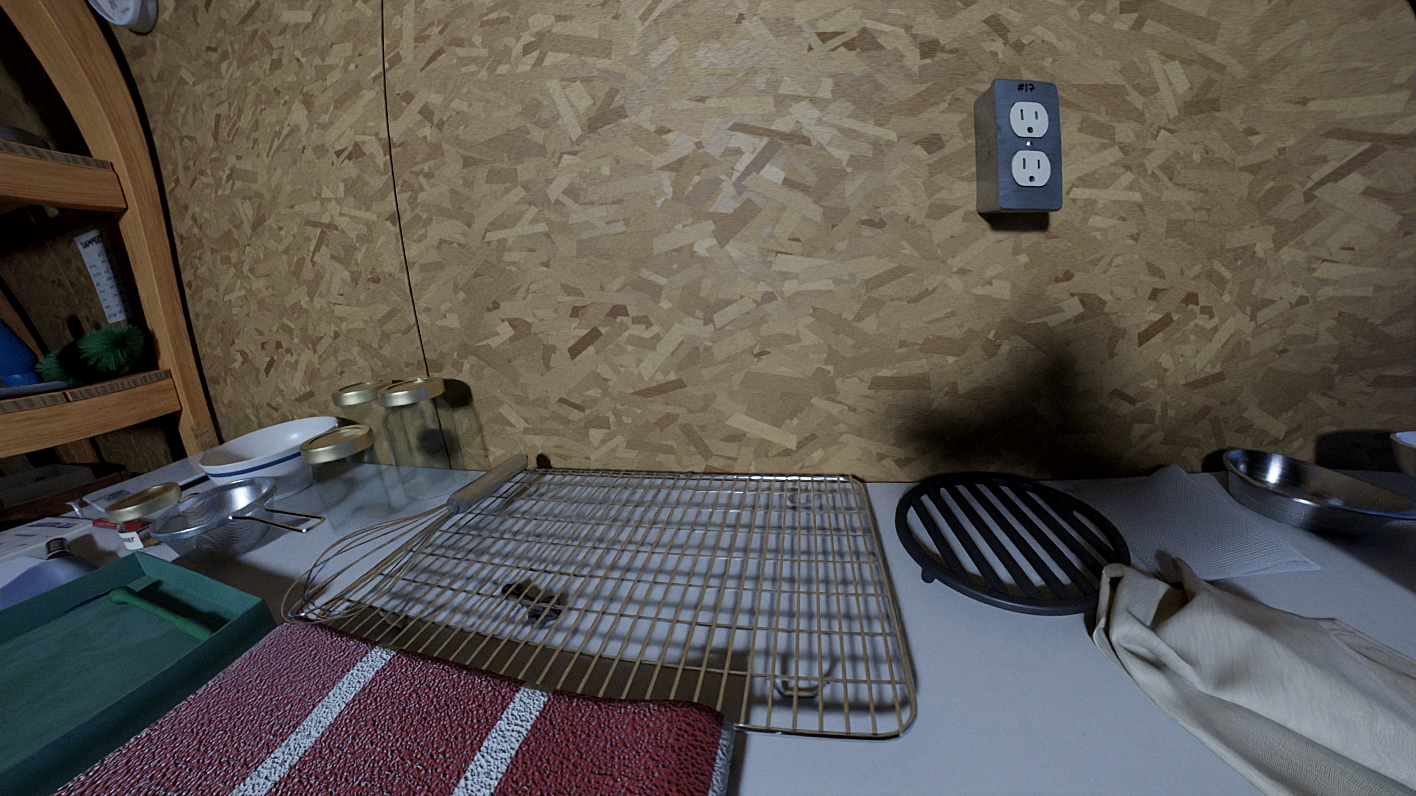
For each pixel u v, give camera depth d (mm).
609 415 482
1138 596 202
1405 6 231
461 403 519
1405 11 231
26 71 533
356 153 454
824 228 386
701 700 217
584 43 376
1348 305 284
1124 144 305
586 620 279
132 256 540
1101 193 324
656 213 411
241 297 562
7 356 608
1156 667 173
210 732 160
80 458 828
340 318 525
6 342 605
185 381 600
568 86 391
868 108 349
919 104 339
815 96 355
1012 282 364
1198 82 267
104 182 482
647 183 405
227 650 218
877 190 367
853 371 417
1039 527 323
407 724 179
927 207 363
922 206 363
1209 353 333
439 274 476
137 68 487
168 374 585
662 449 481
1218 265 308
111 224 602
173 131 507
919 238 371
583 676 235
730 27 350
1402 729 119
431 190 449
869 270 388
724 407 453
